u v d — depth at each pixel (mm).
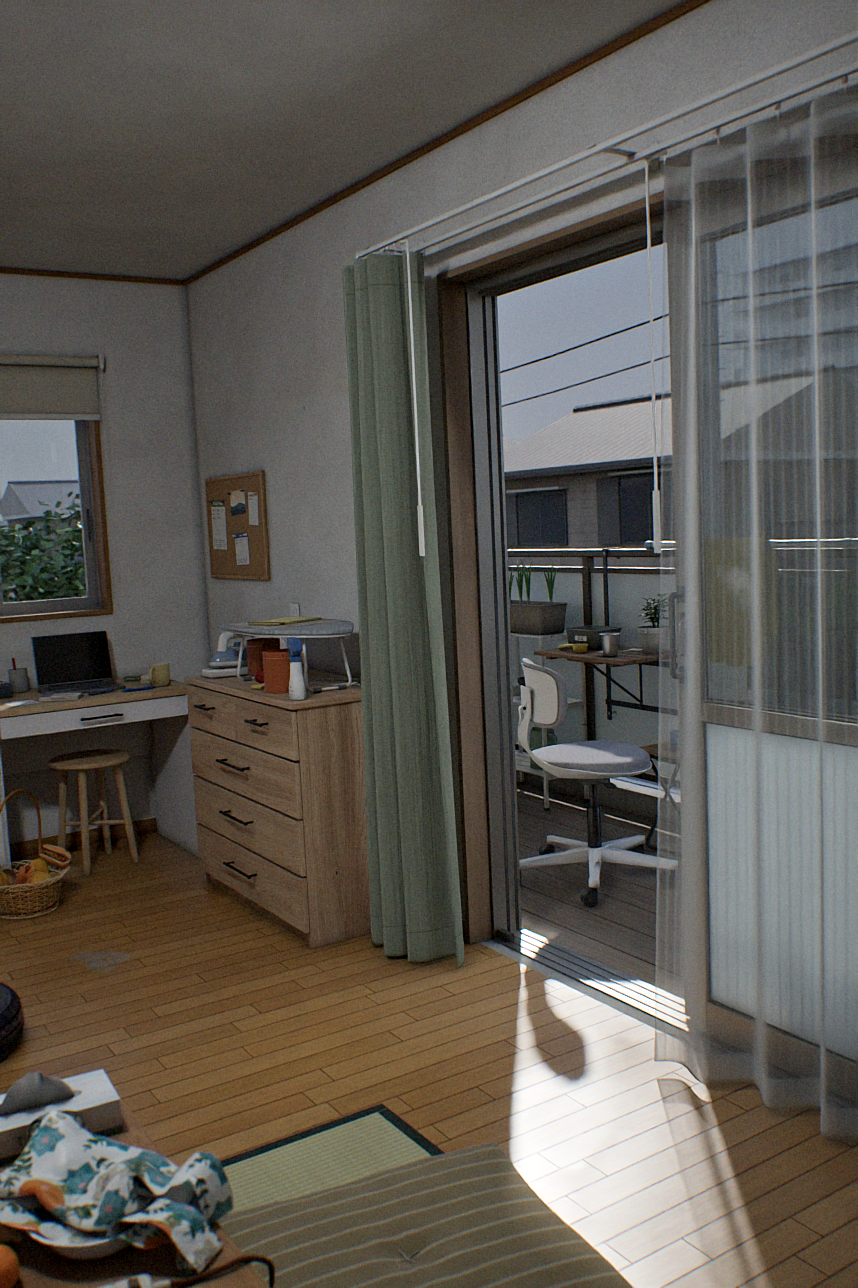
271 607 4514
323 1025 2989
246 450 4569
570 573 5210
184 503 5000
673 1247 2008
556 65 2752
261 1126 2491
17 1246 1444
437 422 3402
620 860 4034
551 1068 2696
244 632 3761
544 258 3036
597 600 5072
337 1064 2767
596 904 3824
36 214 3805
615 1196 2171
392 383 3185
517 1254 1796
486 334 3384
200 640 5083
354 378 3297
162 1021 3056
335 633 3545
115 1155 1567
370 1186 2018
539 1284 1724
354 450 3321
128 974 3396
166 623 4992
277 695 3609
